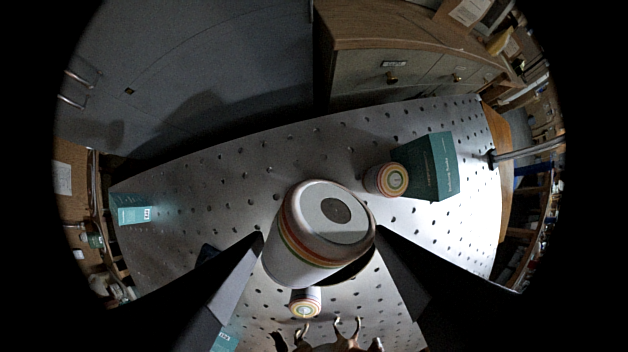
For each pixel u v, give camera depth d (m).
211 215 0.269
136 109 0.227
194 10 0.114
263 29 0.198
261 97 0.404
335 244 0.058
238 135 0.623
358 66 0.303
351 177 0.274
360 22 0.219
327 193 0.085
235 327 0.206
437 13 0.198
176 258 0.248
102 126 0.172
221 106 0.384
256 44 0.226
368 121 0.296
